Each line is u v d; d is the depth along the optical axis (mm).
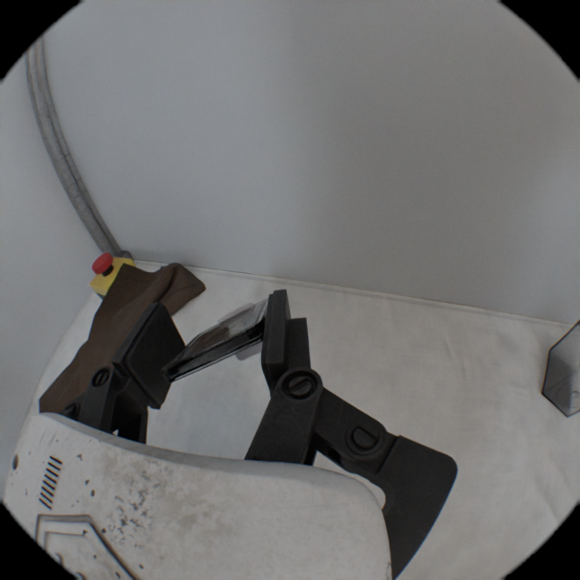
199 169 221
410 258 233
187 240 318
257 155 195
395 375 215
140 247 369
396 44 87
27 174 168
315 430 52
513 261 180
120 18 65
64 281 295
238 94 150
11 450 114
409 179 171
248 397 220
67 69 99
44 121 144
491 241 178
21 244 193
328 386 219
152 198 270
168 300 297
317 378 59
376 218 212
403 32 76
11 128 93
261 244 285
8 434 123
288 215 241
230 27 98
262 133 177
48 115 147
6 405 142
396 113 132
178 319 295
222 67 130
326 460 171
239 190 231
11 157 121
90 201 299
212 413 210
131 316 273
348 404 57
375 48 95
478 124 108
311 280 309
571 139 56
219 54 120
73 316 320
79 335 294
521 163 109
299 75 129
